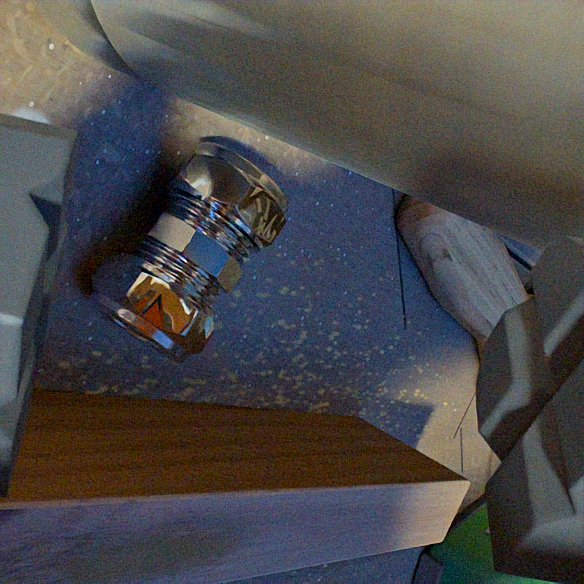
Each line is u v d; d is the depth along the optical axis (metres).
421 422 0.381
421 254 0.302
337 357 0.306
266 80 0.129
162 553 0.182
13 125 0.057
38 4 0.158
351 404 0.327
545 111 0.102
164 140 0.207
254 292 0.256
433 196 0.128
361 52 0.114
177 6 0.132
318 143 0.135
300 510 0.222
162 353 0.207
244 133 0.227
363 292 0.302
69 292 0.203
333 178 0.264
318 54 0.119
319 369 0.300
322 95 0.123
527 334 0.070
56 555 0.159
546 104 0.101
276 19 0.121
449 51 0.106
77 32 0.157
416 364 0.355
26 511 0.149
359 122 0.122
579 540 0.062
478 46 0.104
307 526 0.228
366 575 0.401
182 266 0.197
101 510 0.163
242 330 0.259
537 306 0.068
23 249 0.051
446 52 0.107
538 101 0.102
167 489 0.181
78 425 0.194
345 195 0.272
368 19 0.112
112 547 0.170
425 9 0.106
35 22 0.170
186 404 0.247
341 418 0.316
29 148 0.056
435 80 0.109
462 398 0.406
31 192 0.054
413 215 0.291
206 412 0.248
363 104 0.119
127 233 0.209
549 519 0.061
